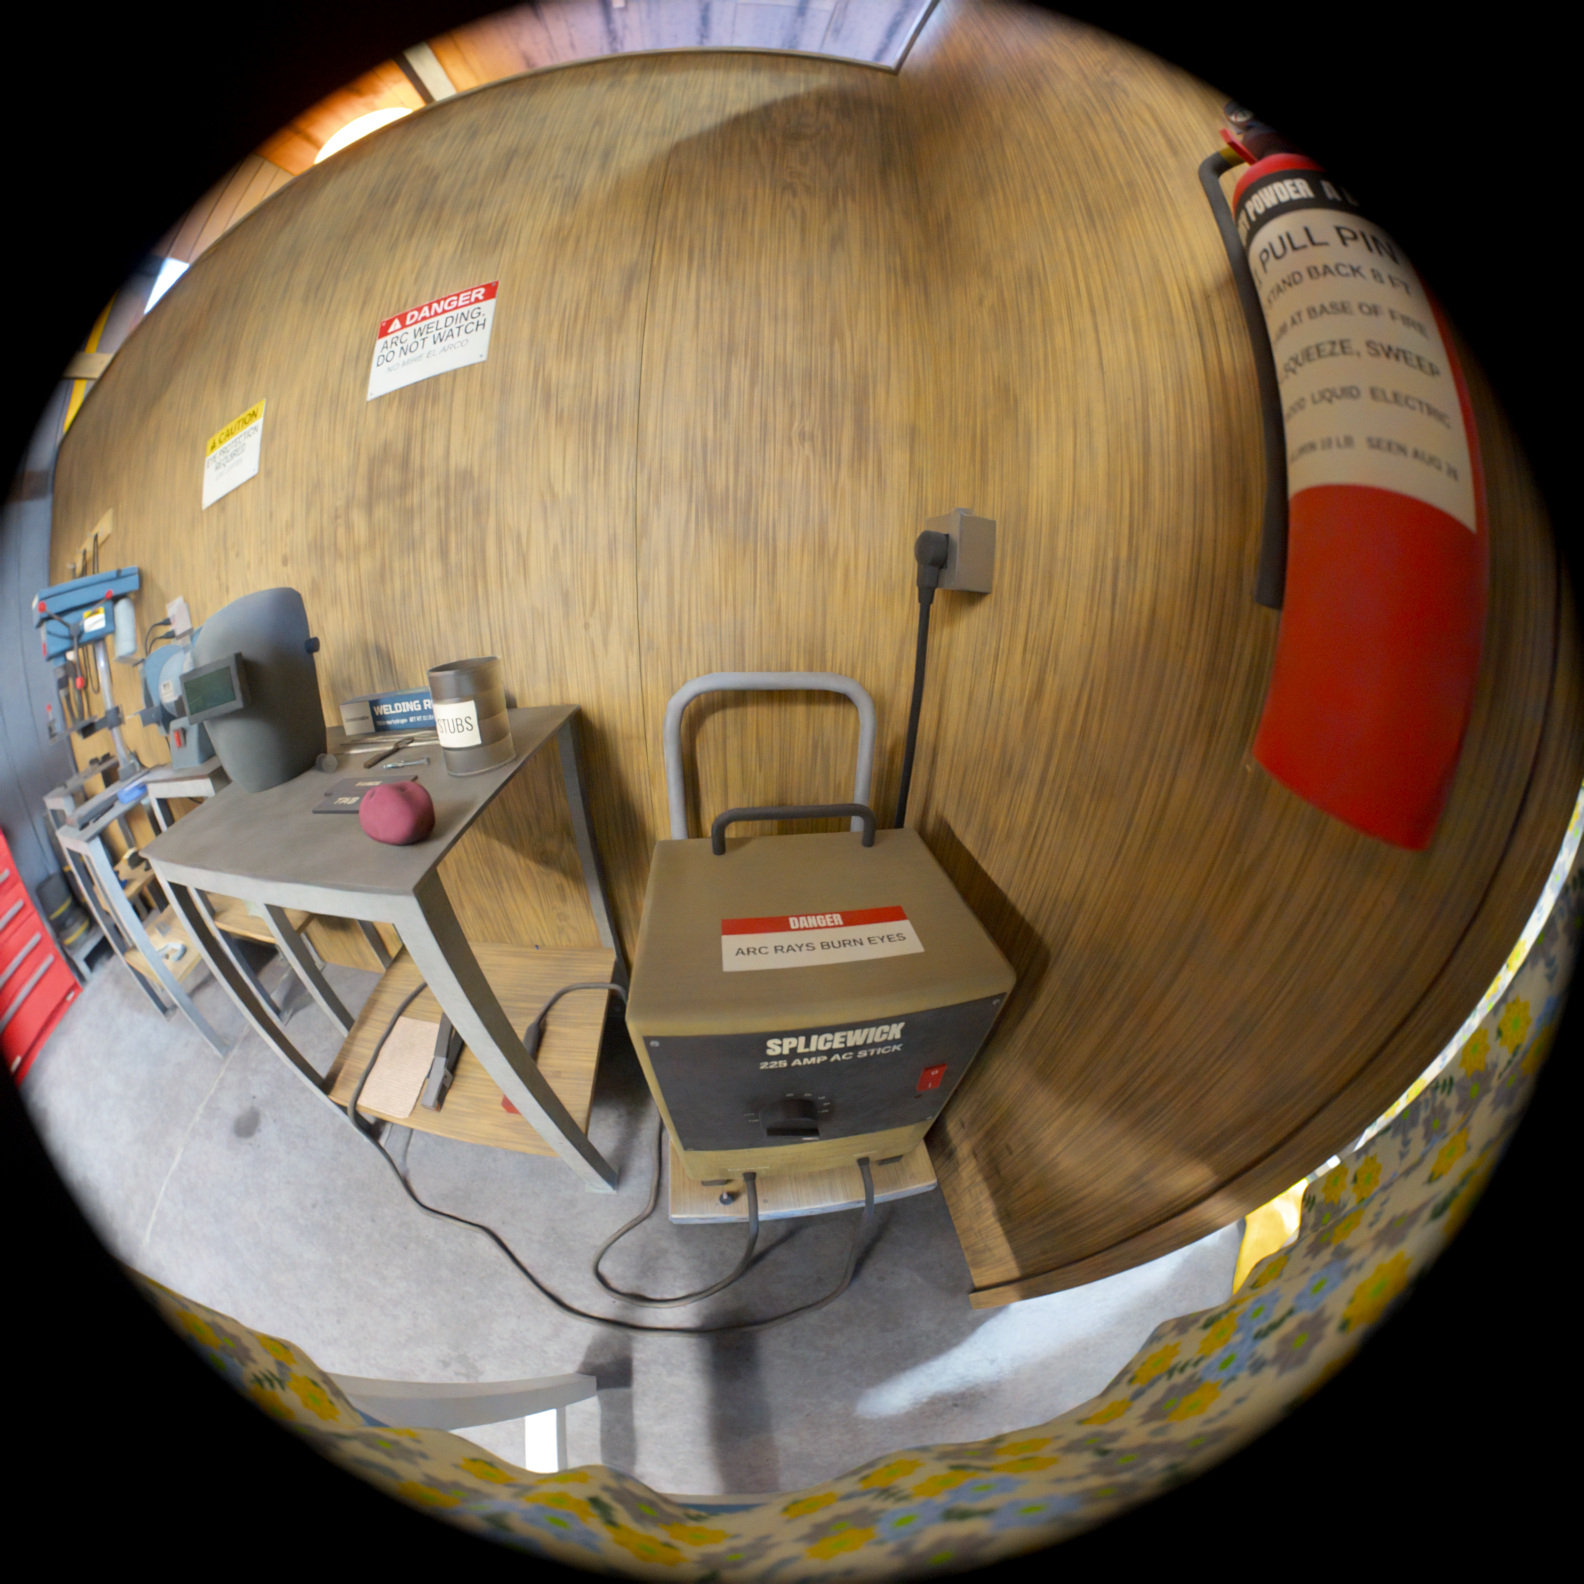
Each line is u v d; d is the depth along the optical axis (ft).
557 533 2.245
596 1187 2.075
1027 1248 1.213
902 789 2.551
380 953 3.191
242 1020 2.179
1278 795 0.673
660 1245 1.813
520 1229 1.701
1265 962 0.656
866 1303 1.465
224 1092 1.400
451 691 1.490
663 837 3.158
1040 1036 1.579
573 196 1.102
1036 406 1.308
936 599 2.530
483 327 1.522
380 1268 0.996
